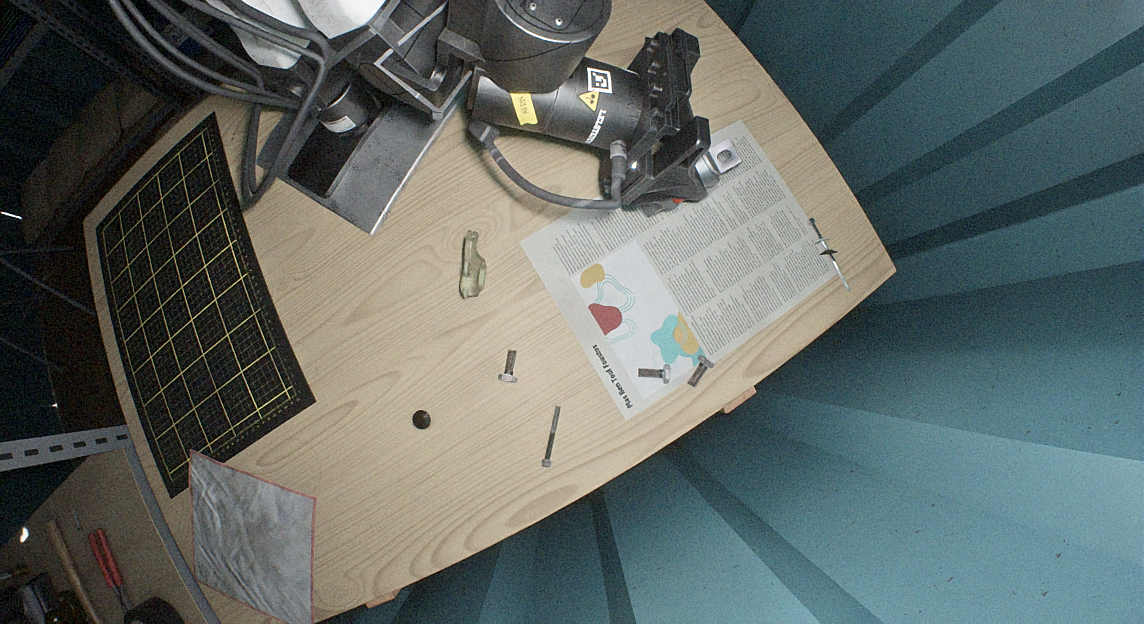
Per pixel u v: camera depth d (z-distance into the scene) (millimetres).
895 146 490
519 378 389
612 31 430
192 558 363
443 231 405
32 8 495
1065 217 251
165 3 176
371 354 392
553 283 398
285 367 388
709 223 403
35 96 886
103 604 384
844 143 584
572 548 495
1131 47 143
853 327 610
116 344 395
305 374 390
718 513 331
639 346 391
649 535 363
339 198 397
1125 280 188
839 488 299
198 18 1016
